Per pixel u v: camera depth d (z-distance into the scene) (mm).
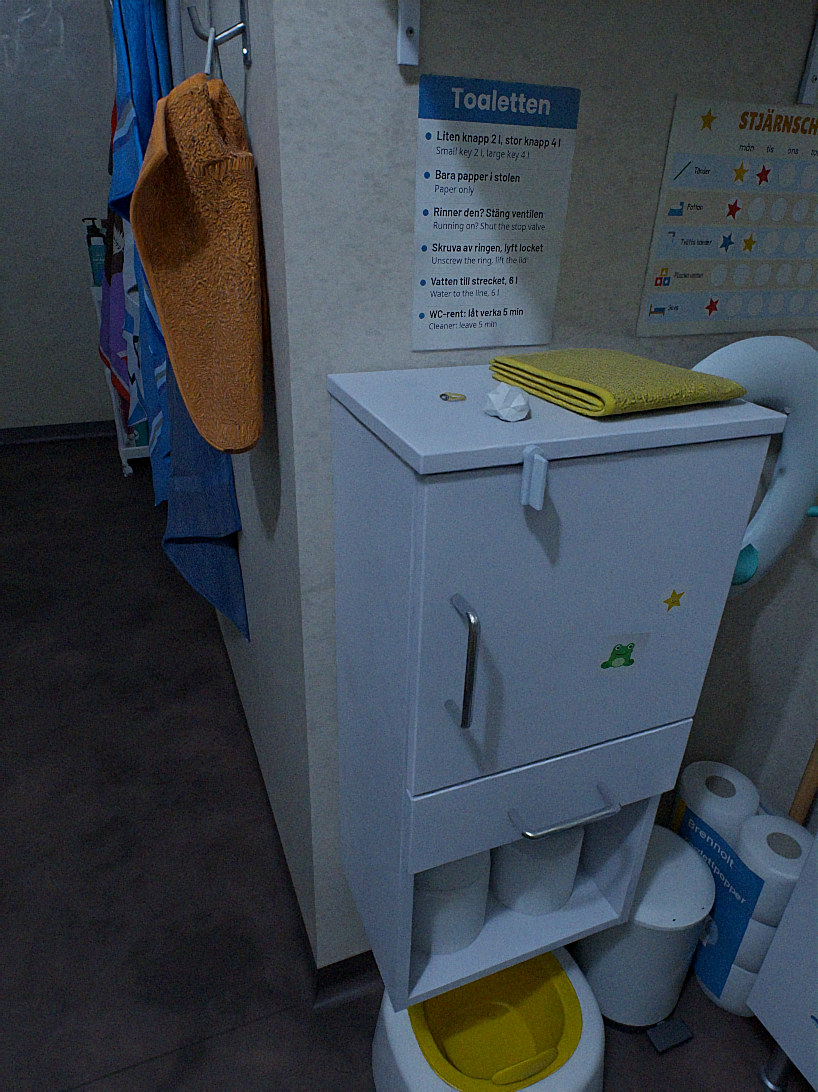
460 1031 951
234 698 1590
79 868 1195
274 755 1103
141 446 2754
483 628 526
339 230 570
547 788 642
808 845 923
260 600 994
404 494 486
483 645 534
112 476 2783
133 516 2456
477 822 626
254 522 938
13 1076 916
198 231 607
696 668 647
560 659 573
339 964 1000
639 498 527
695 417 527
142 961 1056
